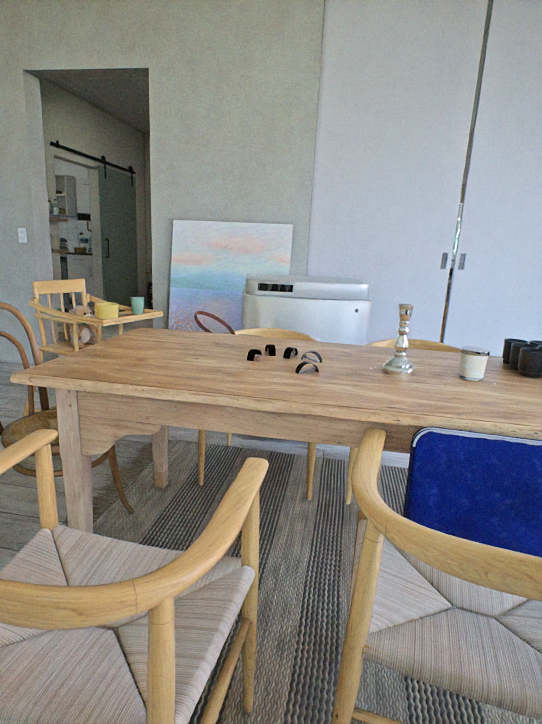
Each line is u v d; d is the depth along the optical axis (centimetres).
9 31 350.6
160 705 64.0
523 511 105.1
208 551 69.6
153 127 348.0
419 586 101.5
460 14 301.7
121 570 102.0
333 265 354.8
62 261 779.1
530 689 77.7
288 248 345.7
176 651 81.6
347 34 316.2
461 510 108.9
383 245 344.6
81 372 136.1
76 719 69.9
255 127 334.8
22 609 58.5
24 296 402.6
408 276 346.6
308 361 147.7
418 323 353.5
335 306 257.3
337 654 133.3
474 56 305.8
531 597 69.0
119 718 70.0
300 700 119.3
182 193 355.9
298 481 230.9
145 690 75.1
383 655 83.0
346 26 315.1
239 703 117.7
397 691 123.2
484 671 80.7
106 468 236.5
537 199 318.9
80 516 147.6
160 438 210.9
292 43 317.5
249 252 351.2
